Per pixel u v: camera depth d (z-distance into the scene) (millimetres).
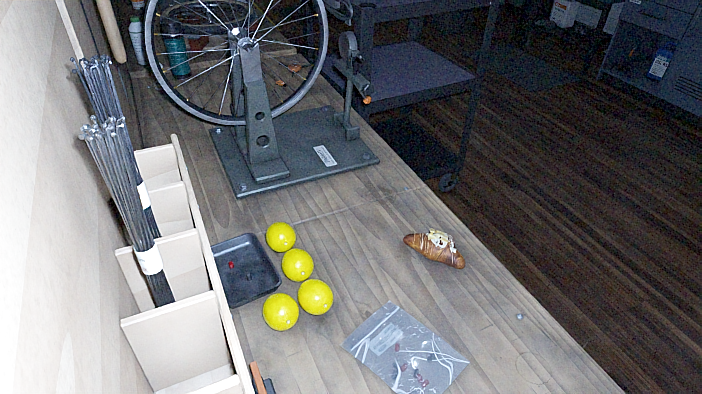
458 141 2927
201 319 392
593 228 2300
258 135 1094
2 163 208
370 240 982
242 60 996
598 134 3039
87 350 258
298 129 1310
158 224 518
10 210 202
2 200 196
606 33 4017
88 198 373
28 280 201
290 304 773
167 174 581
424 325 814
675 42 3631
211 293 384
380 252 954
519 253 2149
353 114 1421
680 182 2630
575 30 3983
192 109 1059
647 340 1790
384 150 1263
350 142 1262
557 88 3587
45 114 309
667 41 3685
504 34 4547
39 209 242
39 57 336
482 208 2404
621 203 2465
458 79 2094
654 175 2680
